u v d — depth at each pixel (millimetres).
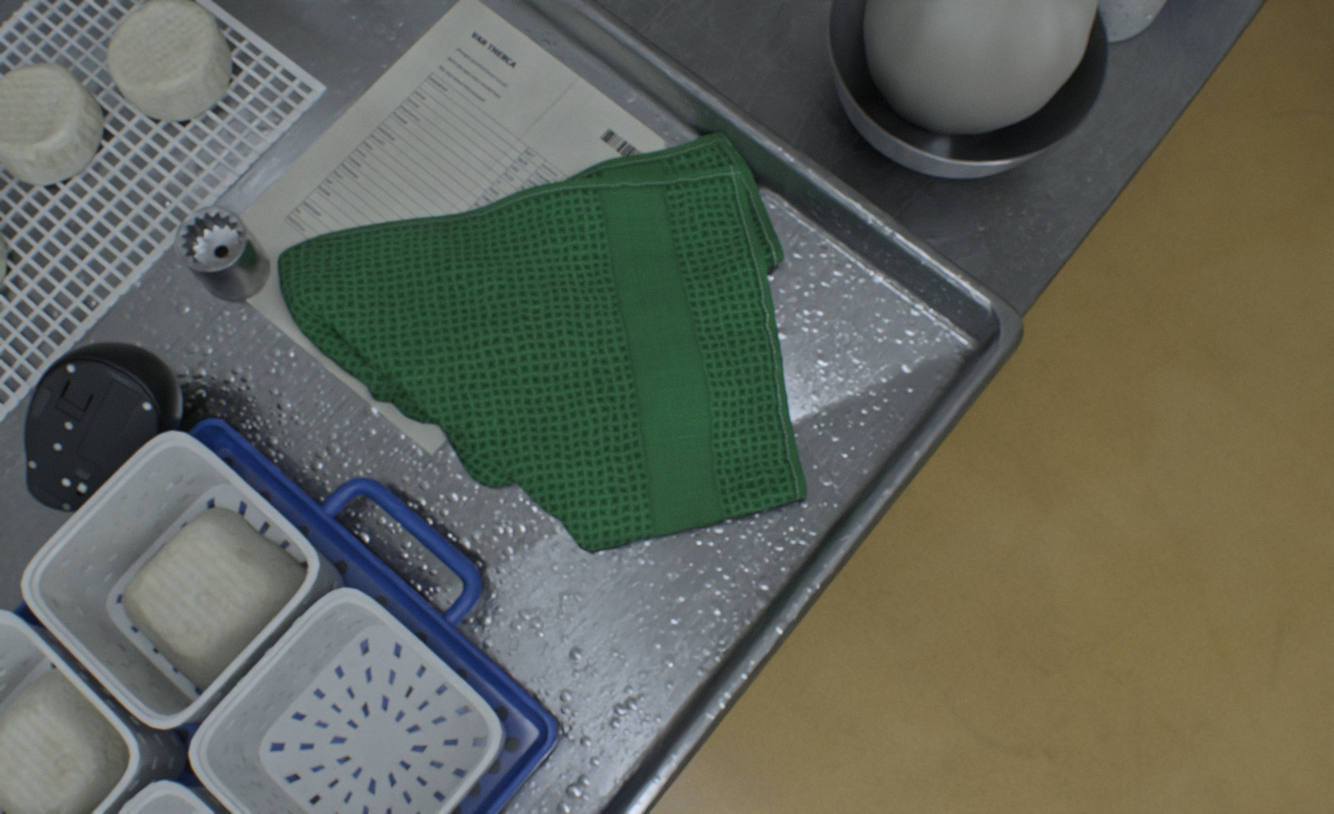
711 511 677
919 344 717
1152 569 1543
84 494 641
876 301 724
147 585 618
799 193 723
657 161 745
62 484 640
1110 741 1482
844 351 715
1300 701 1496
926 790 1464
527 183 744
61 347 708
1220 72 1751
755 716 1487
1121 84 994
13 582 671
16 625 580
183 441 606
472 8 778
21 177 727
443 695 648
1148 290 1652
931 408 702
